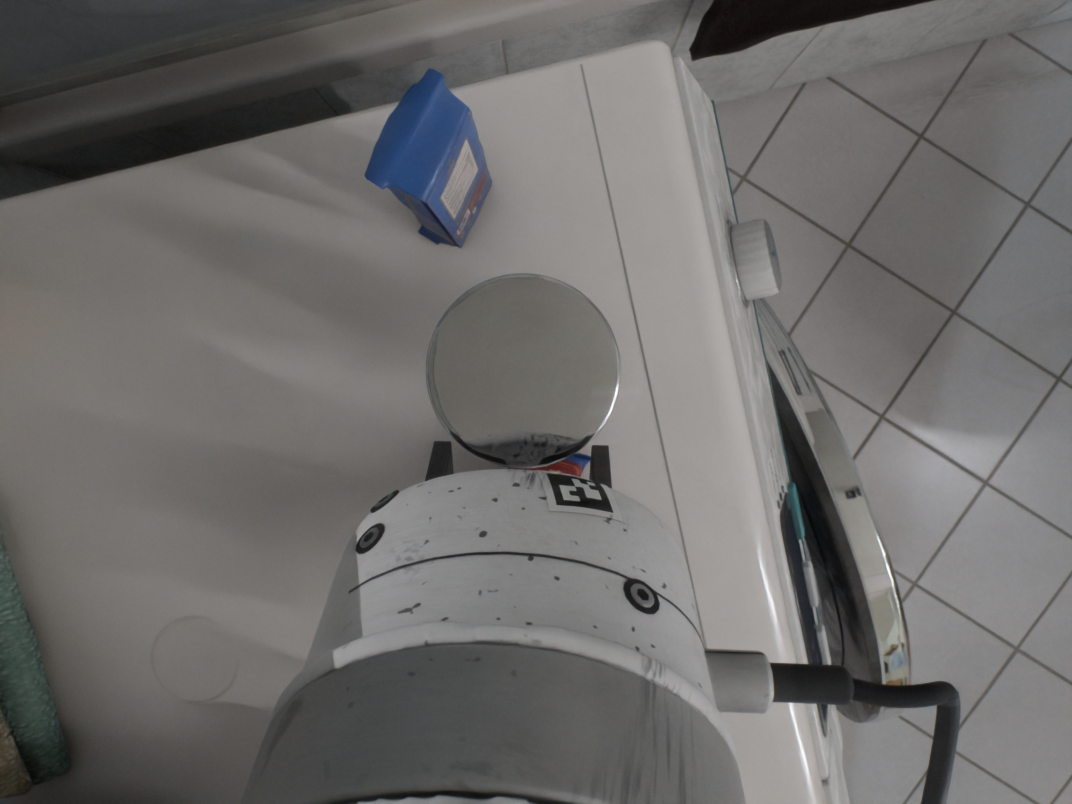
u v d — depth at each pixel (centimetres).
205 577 35.7
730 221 40.9
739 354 36.9
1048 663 119.1
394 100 83.7
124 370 35.2
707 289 33.9
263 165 34.2
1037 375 115.9
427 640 10.0
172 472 35.4
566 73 33.3
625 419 34.3
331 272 34.4
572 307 18.2
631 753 9.0
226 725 36.2
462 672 9.4
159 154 84.0
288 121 82.9
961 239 115.0
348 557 14.5
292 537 35.4
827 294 116.4
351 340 34.6
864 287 116.1
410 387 34.6
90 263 34.9
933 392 116.8
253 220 34.4
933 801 13.2
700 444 34.2
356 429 34.9
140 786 36.6
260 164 34.2
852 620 52.4
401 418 34.7
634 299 33.9
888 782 121.6
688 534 34.5
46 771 35.0
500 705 9.0
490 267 34.1
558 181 33.7
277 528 35.4
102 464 35.5
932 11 94.5
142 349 35.1
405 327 34.4
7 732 33.7
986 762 120.7
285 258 34.4
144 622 36.0
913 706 13.3
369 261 34.3
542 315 18.2
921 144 114.2
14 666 34.6
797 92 114.6
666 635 12.4
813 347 117.1
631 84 33.2
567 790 8.3
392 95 82.1
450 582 12.4
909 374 116.9
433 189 23.3
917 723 120.7
